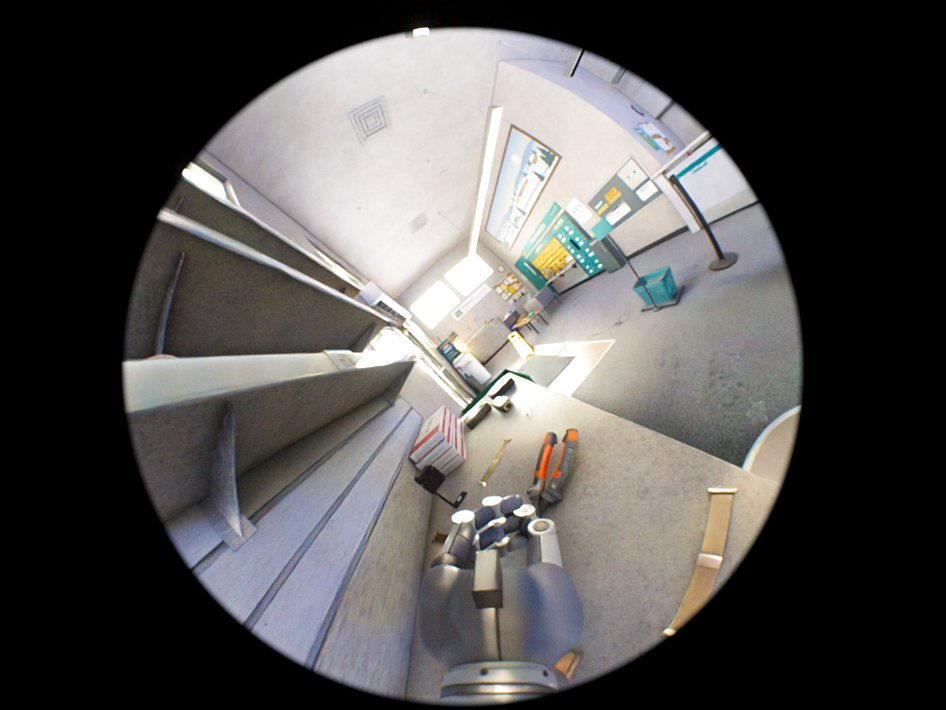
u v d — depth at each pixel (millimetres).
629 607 51
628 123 999
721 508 50
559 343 3058
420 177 3007
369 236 3595
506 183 3804
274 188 1231
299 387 167
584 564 115
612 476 177
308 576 115
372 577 176
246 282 178
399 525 310
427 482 355
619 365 1432
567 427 321
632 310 1800
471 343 7216
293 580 97
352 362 239
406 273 6422
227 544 67
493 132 1531
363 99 909
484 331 7199
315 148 1182
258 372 96
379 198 2845
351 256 3684
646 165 1257
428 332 7670
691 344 823
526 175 3181
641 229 2249
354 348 726
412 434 687
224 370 69
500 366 5198
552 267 5585
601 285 3407
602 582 87
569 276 5145
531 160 2715
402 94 1086
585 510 170
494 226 5893
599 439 240
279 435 191
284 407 163
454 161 3084
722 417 427
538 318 6297
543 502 217
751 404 300
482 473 411
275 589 74
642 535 97
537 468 268
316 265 489
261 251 287
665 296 1244
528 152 2565
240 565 62
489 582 61
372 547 225
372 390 529
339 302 442
